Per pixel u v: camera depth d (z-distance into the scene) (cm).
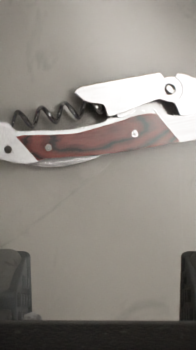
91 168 35.1
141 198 35.3
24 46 34.8
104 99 33.3
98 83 35.0
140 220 35.3
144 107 34.8
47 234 35.0
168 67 35.3
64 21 34.9
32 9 34.8
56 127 34.9
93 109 35.0
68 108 33.8
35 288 35.0
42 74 34.9
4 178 34.8
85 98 33.2
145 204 35.3
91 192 35.1
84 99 33.2
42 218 35.0
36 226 34.9
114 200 35.2
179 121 33.5
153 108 34.8
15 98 34.8
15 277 18.2
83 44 35.0
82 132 33.3
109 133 33.3
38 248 35.0
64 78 34.9
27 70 34.8
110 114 33.3
